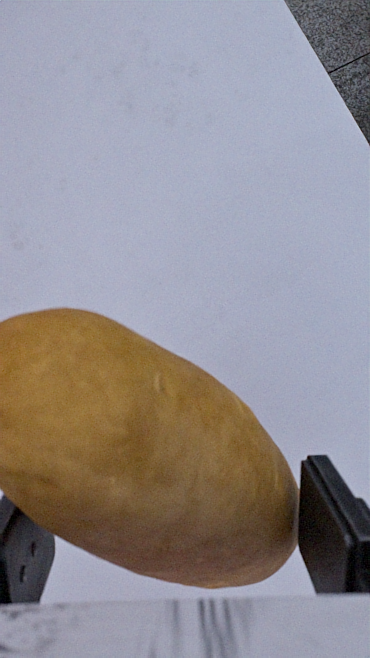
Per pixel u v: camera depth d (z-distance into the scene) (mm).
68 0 291
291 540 144
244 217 265
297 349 253
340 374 250
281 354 253
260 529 125
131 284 262
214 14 286
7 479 95
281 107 275
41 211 270
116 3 289
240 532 119
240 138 273
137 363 95
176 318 258
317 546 124
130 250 265
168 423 97
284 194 266
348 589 105
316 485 124
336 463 243
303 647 62
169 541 108
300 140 271
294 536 146
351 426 246
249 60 280
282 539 138
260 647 62
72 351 89
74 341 90
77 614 68
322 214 264
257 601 70
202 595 236
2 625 67
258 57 280
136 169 272
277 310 257
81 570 240
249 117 274
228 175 269
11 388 86
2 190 273
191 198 268
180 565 118
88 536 105
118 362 92
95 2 290
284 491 136
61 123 278
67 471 89
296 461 244
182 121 276
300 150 270
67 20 289
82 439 87
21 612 69
